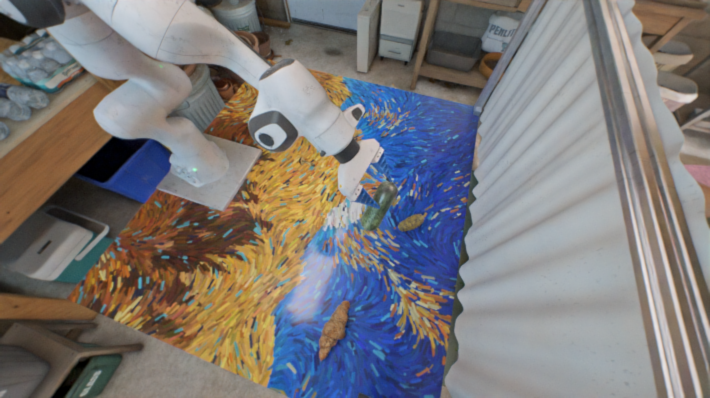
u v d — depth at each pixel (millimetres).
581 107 464
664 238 224
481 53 2185
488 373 523
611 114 324
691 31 1816
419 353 701
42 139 1020
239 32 2217
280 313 747
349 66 2466
